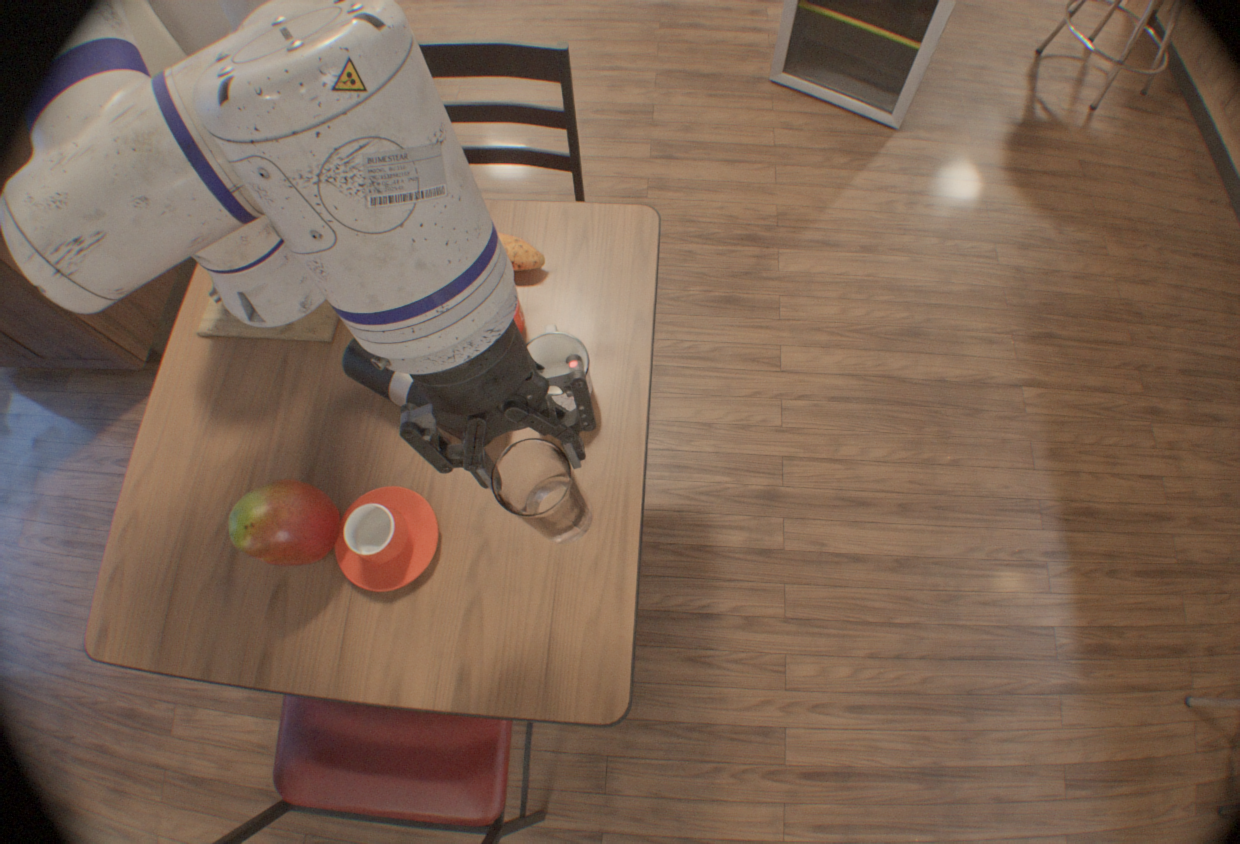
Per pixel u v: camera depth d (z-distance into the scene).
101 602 0.748
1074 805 1.304
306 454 0.818
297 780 0.943
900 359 1.697
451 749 0.957
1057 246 1.833
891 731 1.375
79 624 1.451
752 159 1.942
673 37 2.147
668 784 1.343
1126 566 1.494
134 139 0.284
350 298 0.293
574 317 0.887
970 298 1.765
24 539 1.527
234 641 0.734
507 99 2.043
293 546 0.684
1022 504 1.554
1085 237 1.847
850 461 1.597
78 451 1.618
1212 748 1.327
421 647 0.734
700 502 1.562
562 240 0.933
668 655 1.438
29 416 1.658
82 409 1.663
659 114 2.011
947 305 1.756
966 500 1.559
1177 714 1.363
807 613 1.468
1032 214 1.875
